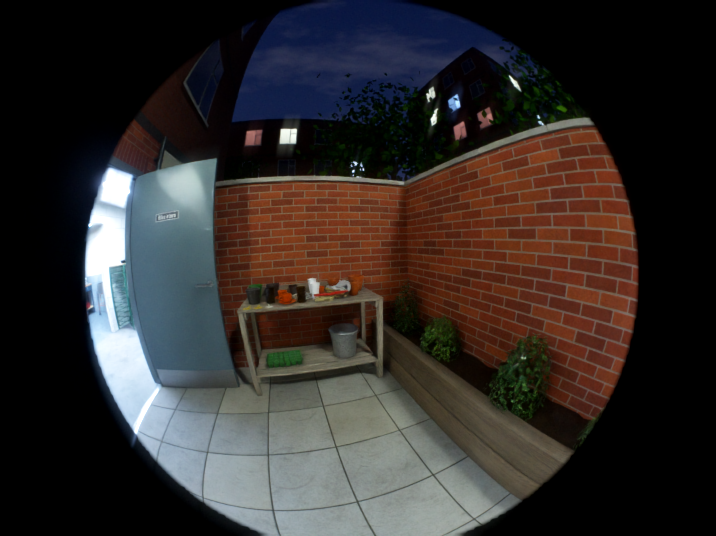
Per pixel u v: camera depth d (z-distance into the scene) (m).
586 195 0.604
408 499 0.673
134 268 1.172
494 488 0.579
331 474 0.875
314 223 2.083
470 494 0.604
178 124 1.551
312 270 2.136
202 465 0.691
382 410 1.468
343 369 2.102
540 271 0.966
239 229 1.853
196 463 0.682
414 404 1.508
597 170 0.481
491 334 1.355
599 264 0.589
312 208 2.057
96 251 2.482
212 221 1.434
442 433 1.152
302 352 2.027
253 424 1.223
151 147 1.144
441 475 0.804
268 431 1.186
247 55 3.028
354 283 1.978
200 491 0.449
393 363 1.912
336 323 2.284
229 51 1.873
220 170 3.656
